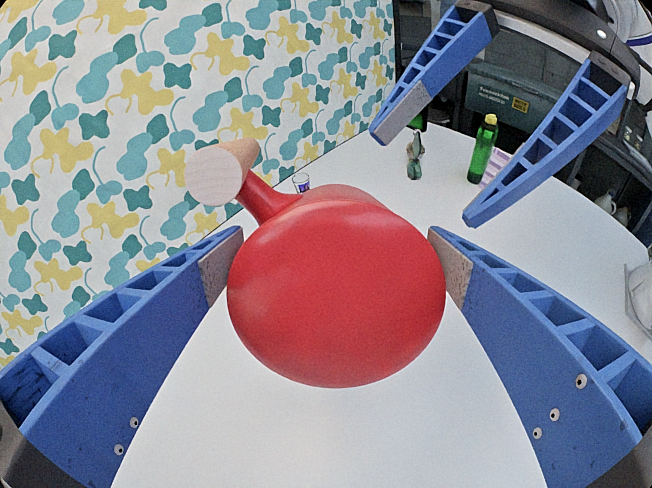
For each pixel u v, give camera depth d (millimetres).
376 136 129
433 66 104
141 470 268
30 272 277
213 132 512
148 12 238
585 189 1220
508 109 1058
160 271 65
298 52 537
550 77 981
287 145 697
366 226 80
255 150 134
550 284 416
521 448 237
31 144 198
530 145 71
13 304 240
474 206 87
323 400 366
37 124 192
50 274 325
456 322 416
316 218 80
